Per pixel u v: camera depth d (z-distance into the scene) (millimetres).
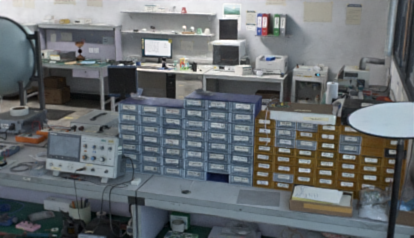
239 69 7337
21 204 2935
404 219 2011
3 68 6141
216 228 2584
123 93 7278
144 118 2455
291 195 2184
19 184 2512
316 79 7254
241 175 2380
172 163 2528
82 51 8715
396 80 5545
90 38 8612
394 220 1360
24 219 2752
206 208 2242
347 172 2318
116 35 8276
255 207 2171
